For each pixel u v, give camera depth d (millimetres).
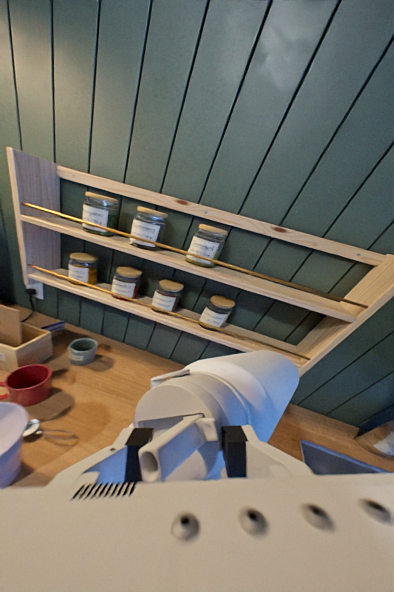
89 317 727
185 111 379
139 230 433
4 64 414
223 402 117
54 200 516
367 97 316
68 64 388
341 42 297
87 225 459
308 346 503
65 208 539
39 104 434
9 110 455
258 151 382
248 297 534
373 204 378
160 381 188
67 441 426
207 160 408
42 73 406
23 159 416
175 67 353
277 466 70
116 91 390
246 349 491
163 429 122
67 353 642
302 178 385
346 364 560
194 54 341
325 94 326
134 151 433
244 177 407
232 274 459
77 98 412
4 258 688
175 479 105
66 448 415
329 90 323
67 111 427
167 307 524
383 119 323
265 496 51
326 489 53
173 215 478
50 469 379
